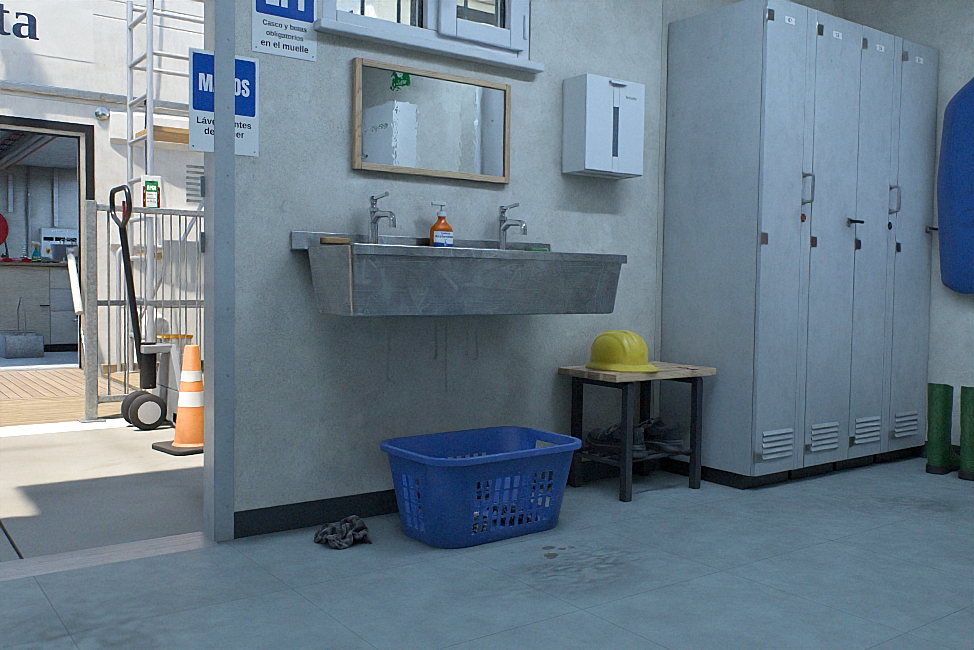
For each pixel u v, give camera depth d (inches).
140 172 294.48
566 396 129.62
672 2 139.03
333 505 107.87
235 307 99.71
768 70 124.28
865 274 141.00
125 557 93.16
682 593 85.05
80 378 256.94
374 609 79.73
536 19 123.21
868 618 79.33
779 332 128.46
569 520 110.65
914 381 151.33
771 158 125.56
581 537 103.32
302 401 105.02
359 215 108.37
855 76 136.91
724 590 86.06
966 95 143.62
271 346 102.43
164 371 177.27
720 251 130.83
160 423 172.43
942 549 100.68
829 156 133.81
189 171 303.65
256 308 101.16
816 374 134.34
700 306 134.04
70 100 281.26
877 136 141.26
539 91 124.10
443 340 116.46
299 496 105.34
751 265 126.39
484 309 101.55
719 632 75.62
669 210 138.81
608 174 127.74
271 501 103.28
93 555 93.53
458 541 97.99
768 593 85.41
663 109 138.80
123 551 95.05
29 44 273.66
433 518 97.84
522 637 73.93
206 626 75.27
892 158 144.14
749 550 99.21
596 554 96.91
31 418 183.75
